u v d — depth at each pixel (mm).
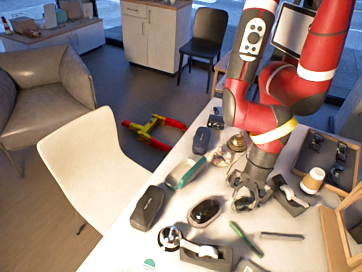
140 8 2760
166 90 2919
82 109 1763
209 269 682
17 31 2901
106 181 1271
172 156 1020
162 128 2352
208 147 1032
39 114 1653
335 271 679
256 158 694
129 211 810
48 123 1659
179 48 2748
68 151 1129
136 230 760
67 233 1500
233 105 643
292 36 889
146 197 805
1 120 1516
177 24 2702
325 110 2764
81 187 1208
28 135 1618
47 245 1438
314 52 659
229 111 653
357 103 2030
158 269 675
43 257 1385
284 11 902
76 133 1146
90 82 1623
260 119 636
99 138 1258
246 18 615
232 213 824
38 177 1821
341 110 2405
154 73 3254
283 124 626
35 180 1798
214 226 784
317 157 1049
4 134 1546
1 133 1548
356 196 723
